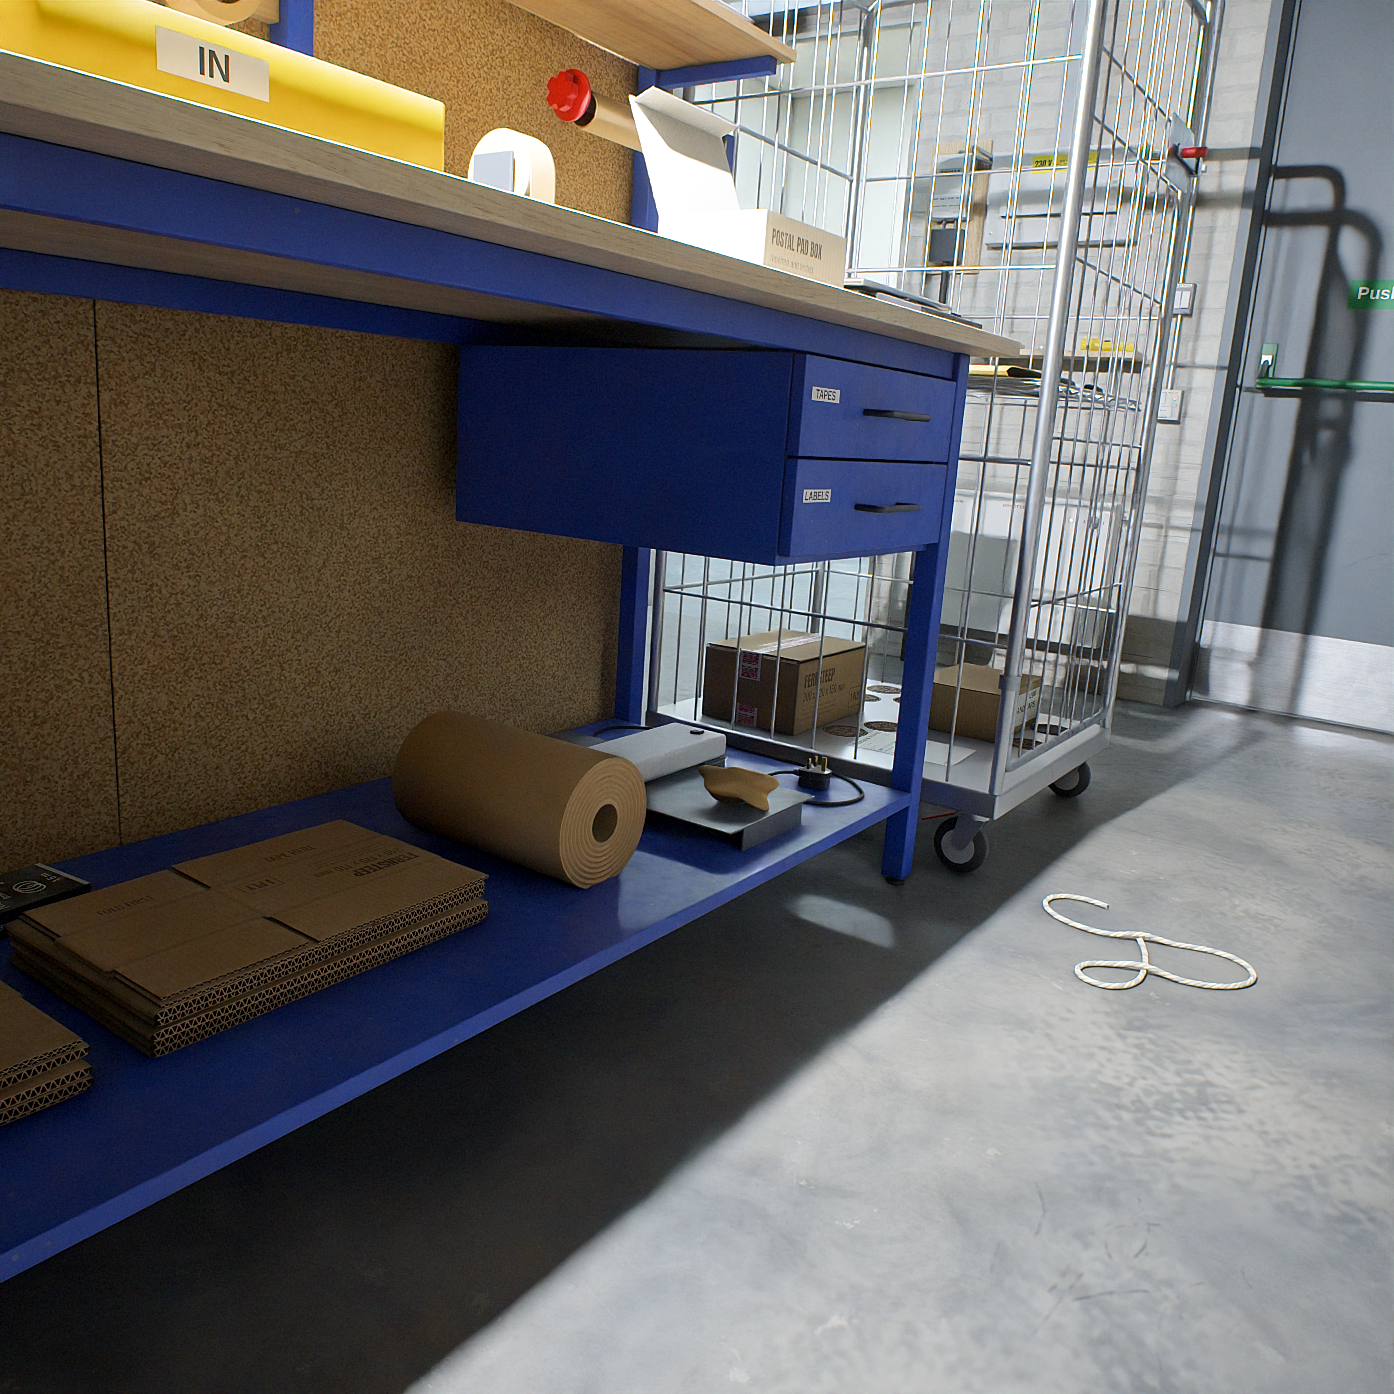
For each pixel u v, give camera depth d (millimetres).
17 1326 894
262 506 1562
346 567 1697
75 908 1127
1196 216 3229
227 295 1389
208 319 1447
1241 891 2011
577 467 1594
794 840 1628
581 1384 883
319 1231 1028
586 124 1719
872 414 1499
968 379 1918
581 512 1602
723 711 2291
